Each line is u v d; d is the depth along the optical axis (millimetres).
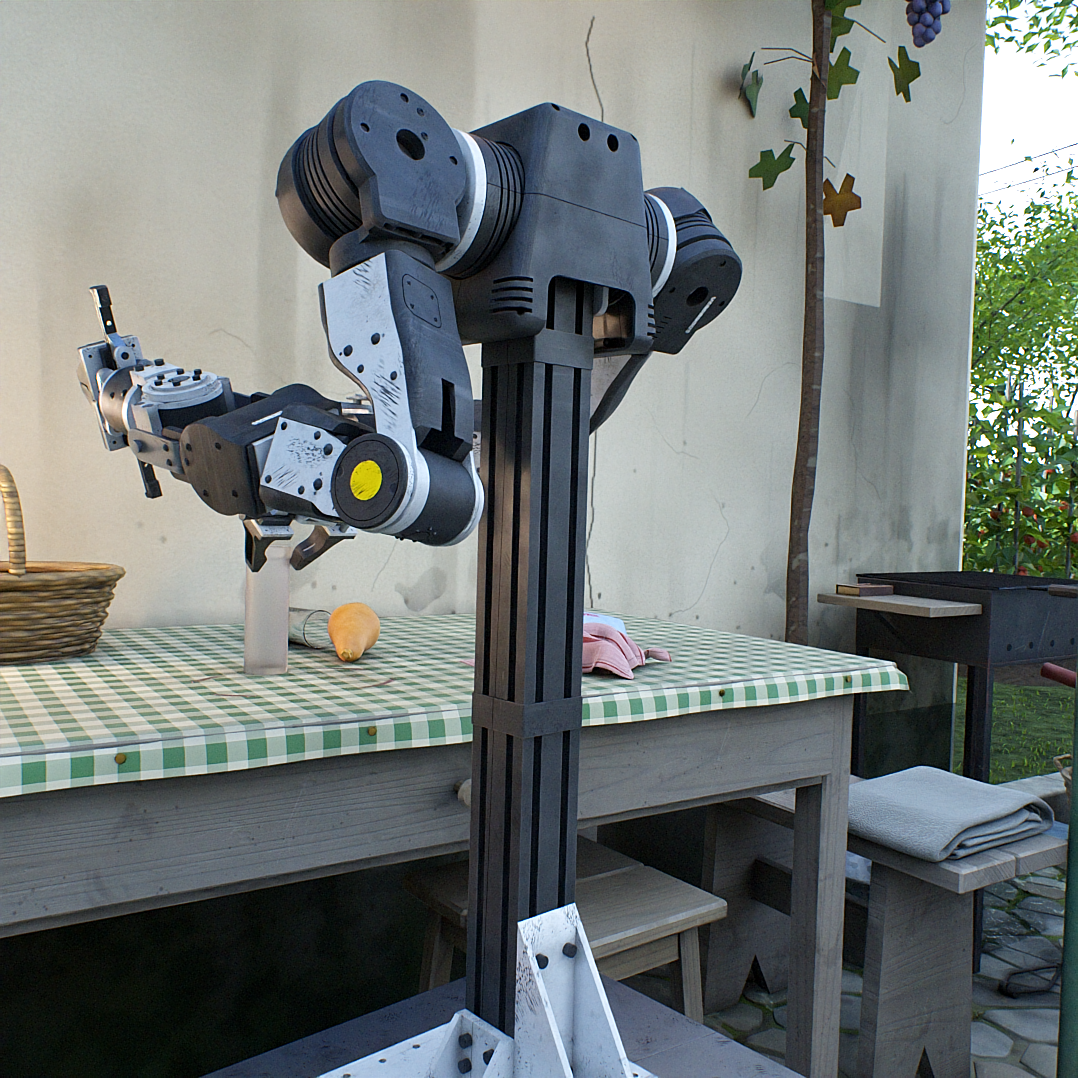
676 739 1218
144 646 1341
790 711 1324
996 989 2034
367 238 627
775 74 2232
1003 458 5756
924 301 2549
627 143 757
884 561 2512
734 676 1243
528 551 750
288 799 956
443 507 610
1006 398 5776
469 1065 788
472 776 800
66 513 1495
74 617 1224
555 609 771
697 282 848
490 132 745
